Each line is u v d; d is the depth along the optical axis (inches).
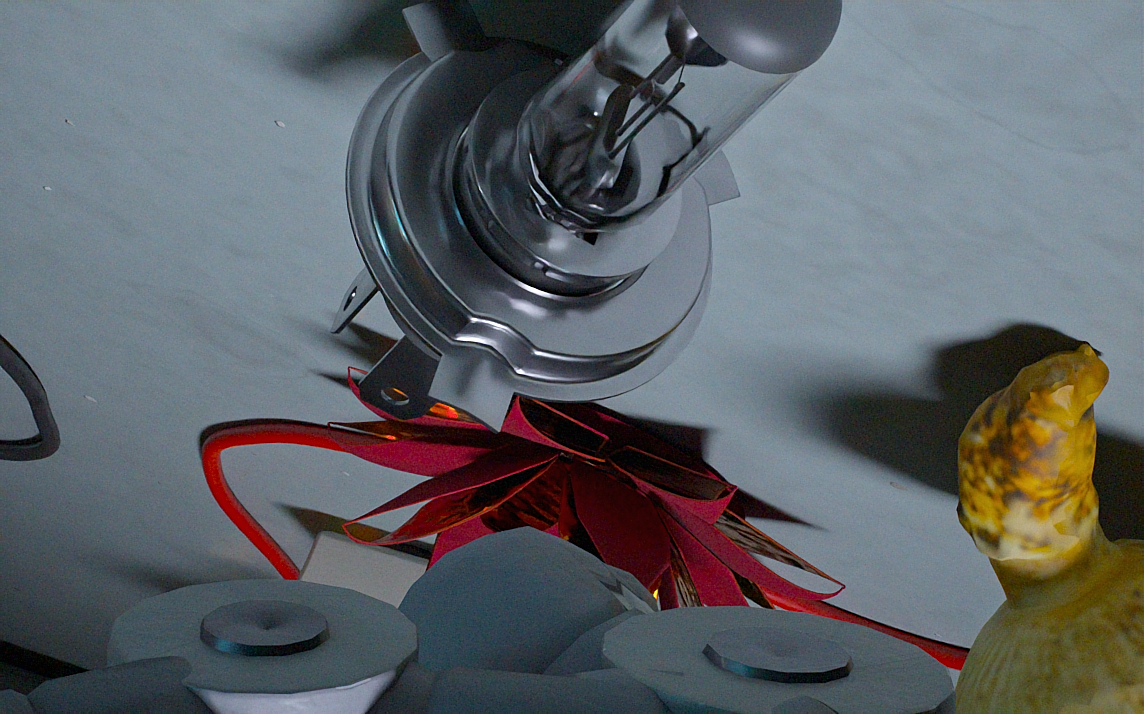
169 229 16.68
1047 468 13.04
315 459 20.16
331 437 17.84
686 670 5.52
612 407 16.50
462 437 17.29
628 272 11.43
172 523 23.86
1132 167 11.23
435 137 11.55
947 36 10.84
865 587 17.81
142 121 15.17
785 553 16.89
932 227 12.49
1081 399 12.86
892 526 16.50
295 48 13.44
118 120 15.31
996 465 13.18
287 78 13.82
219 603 5.68
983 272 12.72
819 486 16.35
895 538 16.68
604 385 11.67
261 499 21.87
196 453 21.34
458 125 11.63
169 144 15.34
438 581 6.36
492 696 5.38
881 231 12.74
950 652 18.18
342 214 15.29
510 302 11.39
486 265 11.41
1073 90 10.84
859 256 13.09
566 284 11.47
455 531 17.69
